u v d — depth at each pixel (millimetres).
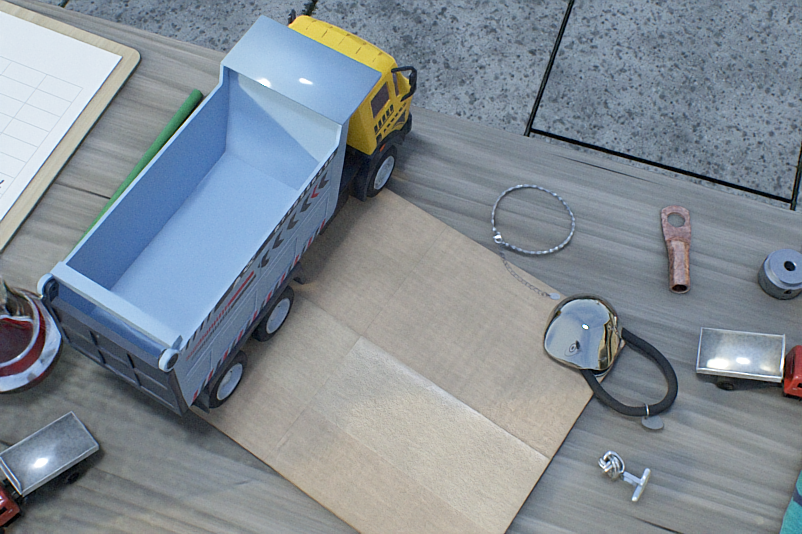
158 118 609
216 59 632
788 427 512
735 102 1512
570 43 1569
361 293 545
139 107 613
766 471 501
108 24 646
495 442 504
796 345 507
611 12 1600
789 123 1492
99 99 613
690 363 530
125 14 1602
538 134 1486
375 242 561
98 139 602
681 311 544
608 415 515
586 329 513
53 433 494
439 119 608
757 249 563
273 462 499
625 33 1579
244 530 487
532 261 560
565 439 509
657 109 1505
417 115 610
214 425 509
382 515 486
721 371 506
